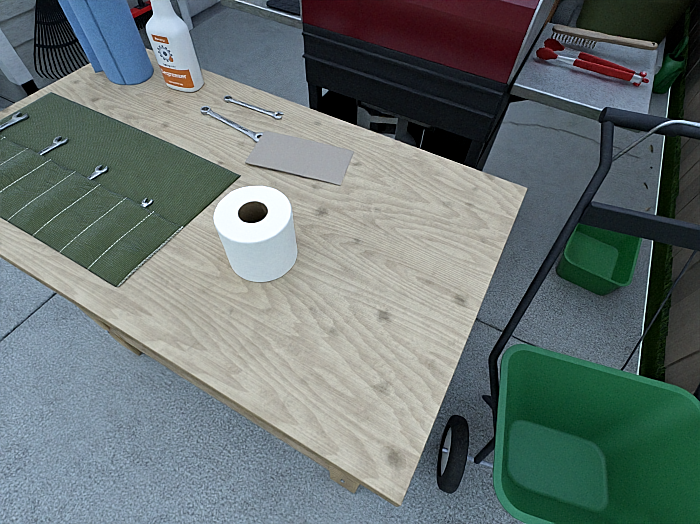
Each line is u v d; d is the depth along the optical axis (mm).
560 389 936
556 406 969
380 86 1131
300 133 851
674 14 2205
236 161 792
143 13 2433
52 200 698
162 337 568
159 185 743
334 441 495
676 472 823
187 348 560
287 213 573
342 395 529
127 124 845
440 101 1058
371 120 1397
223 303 604
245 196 590
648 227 741
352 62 1119
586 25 2437
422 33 966
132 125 846
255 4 1175
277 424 505
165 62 870
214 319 587
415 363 559
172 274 631
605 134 715
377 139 848
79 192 717
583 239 1822
